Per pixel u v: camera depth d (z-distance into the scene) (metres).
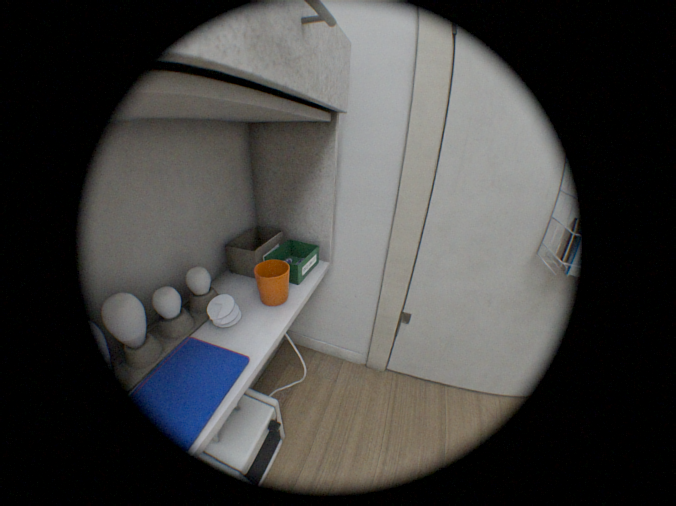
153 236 0.329
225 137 0.432
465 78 0.389
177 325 0.322
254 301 0.420
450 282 0.575
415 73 0.407
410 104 0.445
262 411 0.451
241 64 0.152
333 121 0.425
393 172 0.515
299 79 0.233
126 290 0.296
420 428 0.601
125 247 0.288
